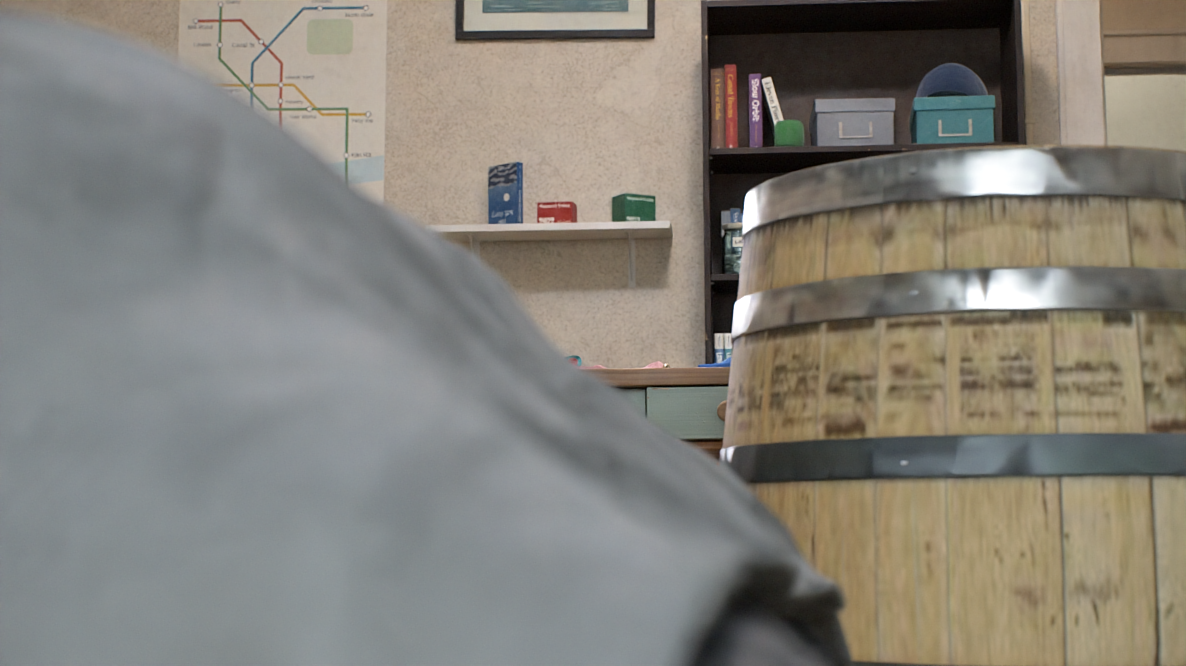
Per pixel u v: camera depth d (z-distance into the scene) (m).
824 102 4.930
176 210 0.563
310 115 5.364
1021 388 1.981
